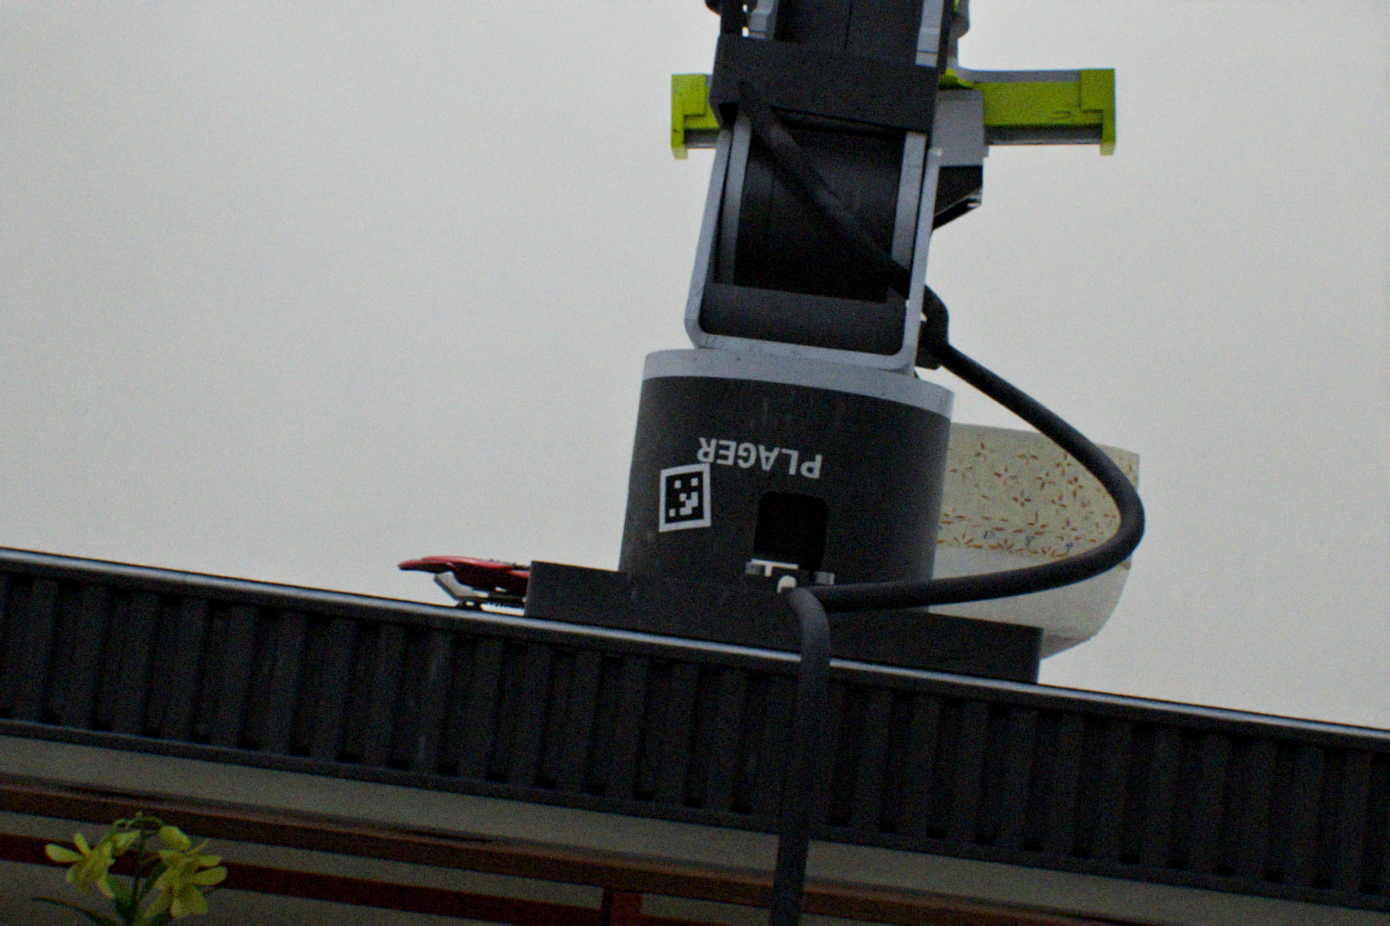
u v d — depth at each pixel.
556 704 0.652
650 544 0.741
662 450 0.744
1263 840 0.656
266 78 1.740
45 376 1.711
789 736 0.652
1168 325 1.758
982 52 1.770
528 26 1.754
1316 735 0.659
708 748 0.653
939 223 1.088
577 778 0.648
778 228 0.774
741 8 0.782
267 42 1.742
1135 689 1.731
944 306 0.785
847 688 0.658
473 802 0.685
